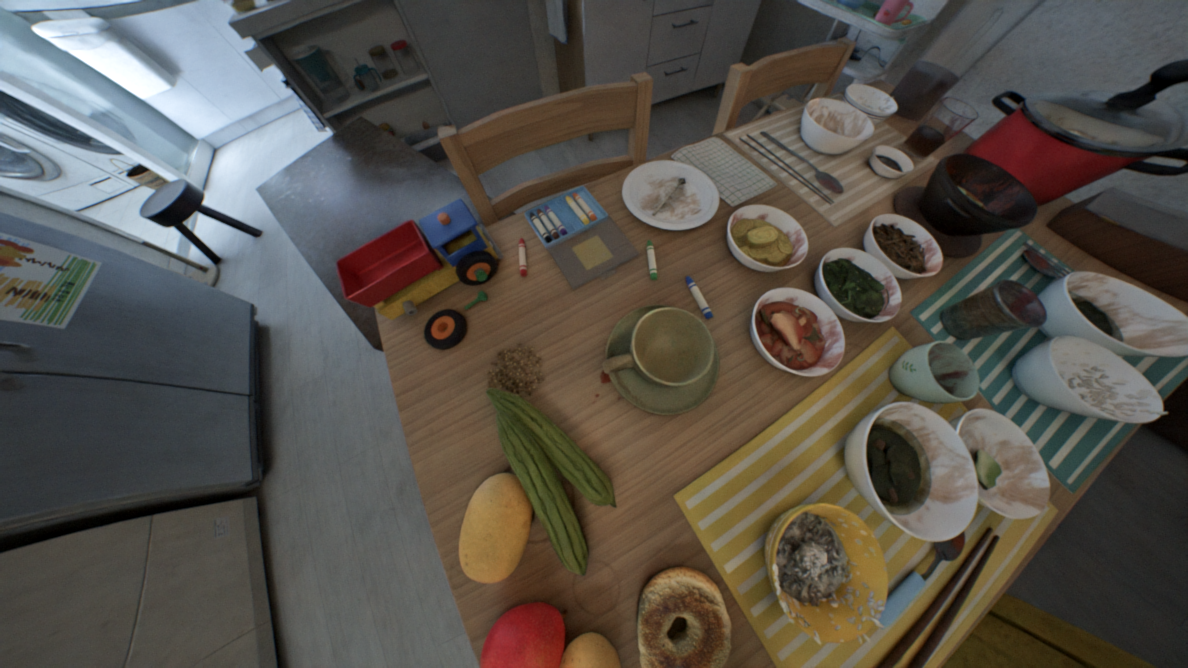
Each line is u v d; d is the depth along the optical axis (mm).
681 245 412
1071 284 320
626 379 328
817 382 324
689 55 1401
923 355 270
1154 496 786
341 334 1199
